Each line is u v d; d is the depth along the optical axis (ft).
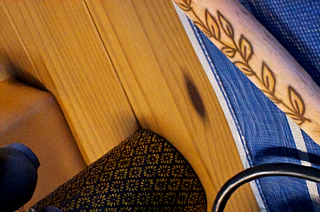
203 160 1.151
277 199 1.003
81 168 1.706
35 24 1.438
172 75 1.066
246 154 1.004
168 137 1.214
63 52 1.397
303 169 0.847
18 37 1.583
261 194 1.035
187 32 0.944
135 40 1.101
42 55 1.515
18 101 1.639
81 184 1.157
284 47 0.786
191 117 1.095
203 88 1.009
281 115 0.872
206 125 1.069
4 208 0.327
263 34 0.752
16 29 1.559
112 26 1.141
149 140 1.229
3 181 0.321
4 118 1.552
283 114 0.867
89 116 1.493
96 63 1.288
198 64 0.981
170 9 0.957
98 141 1.541
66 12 1.265
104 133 1.477
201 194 1.214
